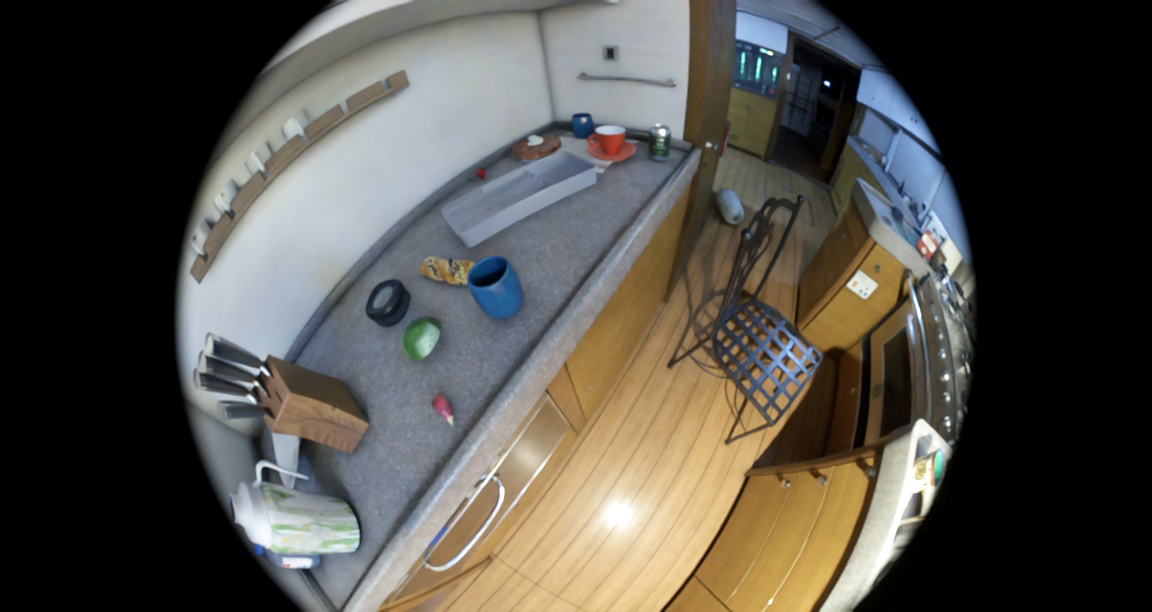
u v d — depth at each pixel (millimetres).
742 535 645
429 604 477
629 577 791
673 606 602
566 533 943
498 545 915
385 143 481
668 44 478
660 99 669
